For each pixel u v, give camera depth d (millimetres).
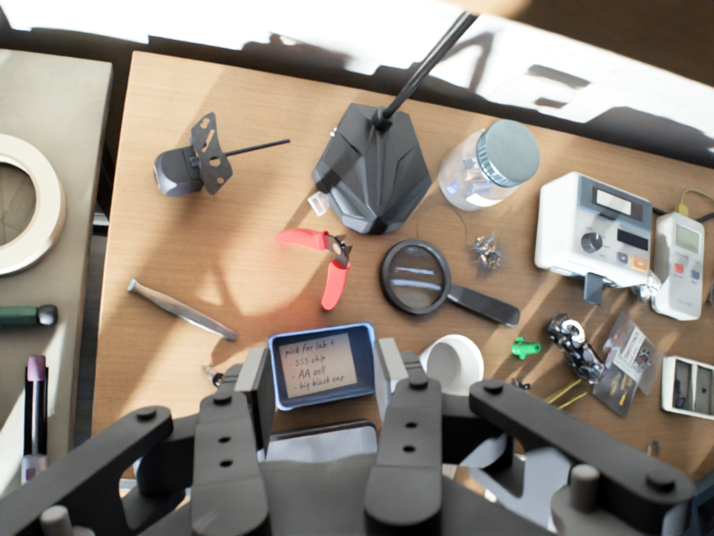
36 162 388
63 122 423
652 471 87
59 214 392
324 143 478
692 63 83
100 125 433
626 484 87
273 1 401
